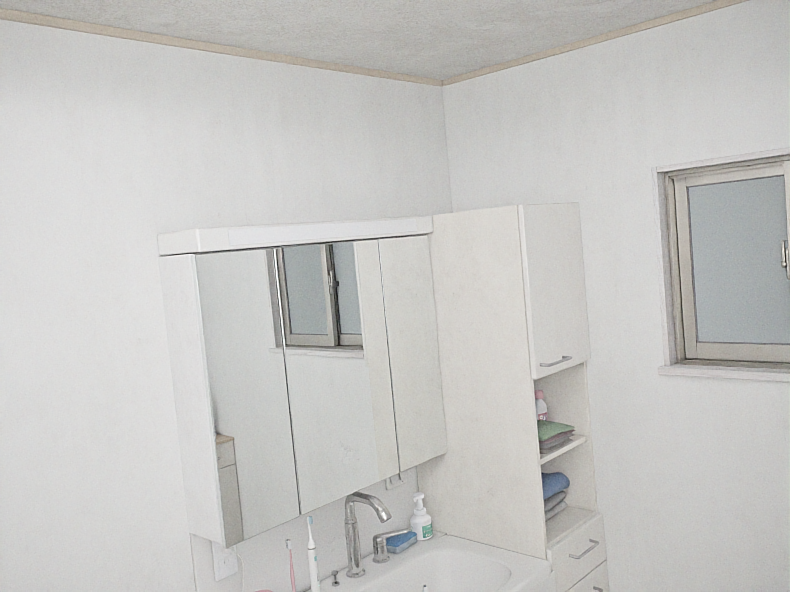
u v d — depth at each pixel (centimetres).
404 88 262.5
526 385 225.8
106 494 179.7
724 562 226.6
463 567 238.3
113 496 181.0
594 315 246.1
